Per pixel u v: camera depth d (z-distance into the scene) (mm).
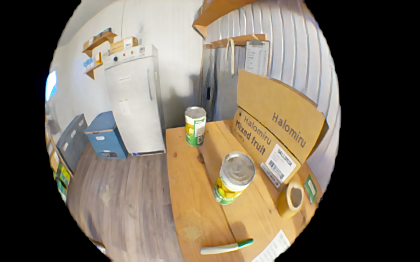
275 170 183
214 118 1334
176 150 333
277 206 118
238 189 132
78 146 810
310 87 158
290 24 145
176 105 1718
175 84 1552
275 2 145
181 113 1812
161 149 1215
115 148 1070
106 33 663
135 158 1233
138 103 885
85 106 1100
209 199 195
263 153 236
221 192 164
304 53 141
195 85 1646
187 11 1046
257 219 118
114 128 985
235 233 108
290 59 247
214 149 337
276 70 365
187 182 237
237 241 88
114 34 798
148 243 359
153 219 609
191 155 317
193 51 1389
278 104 170
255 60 473
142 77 792
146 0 767
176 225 138
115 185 796
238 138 359
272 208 123
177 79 1524
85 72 715
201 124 313
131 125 960
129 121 933
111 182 806
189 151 331
